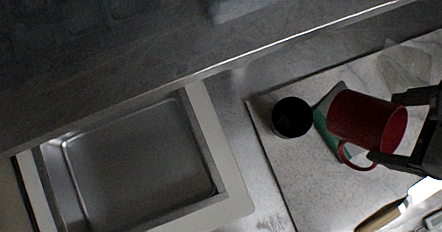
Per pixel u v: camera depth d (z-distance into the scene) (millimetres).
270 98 754
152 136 717
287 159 732
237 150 756
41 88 299
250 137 762
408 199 722
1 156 296
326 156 736
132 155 709
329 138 718
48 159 625
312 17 320
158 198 696
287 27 317
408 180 733
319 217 713
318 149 738
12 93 298
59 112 296
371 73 773
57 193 607
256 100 752
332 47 806
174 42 311
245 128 765
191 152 714
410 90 433
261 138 738
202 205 599
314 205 717
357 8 324
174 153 713
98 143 710
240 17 318
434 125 345
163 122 723
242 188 610
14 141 290
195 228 594
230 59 310
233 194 607
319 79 766
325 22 320
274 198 741
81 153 705
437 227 740
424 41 794
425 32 825
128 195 694
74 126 305
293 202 717
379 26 822
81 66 304
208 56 310
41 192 594
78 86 301
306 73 792
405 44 790
